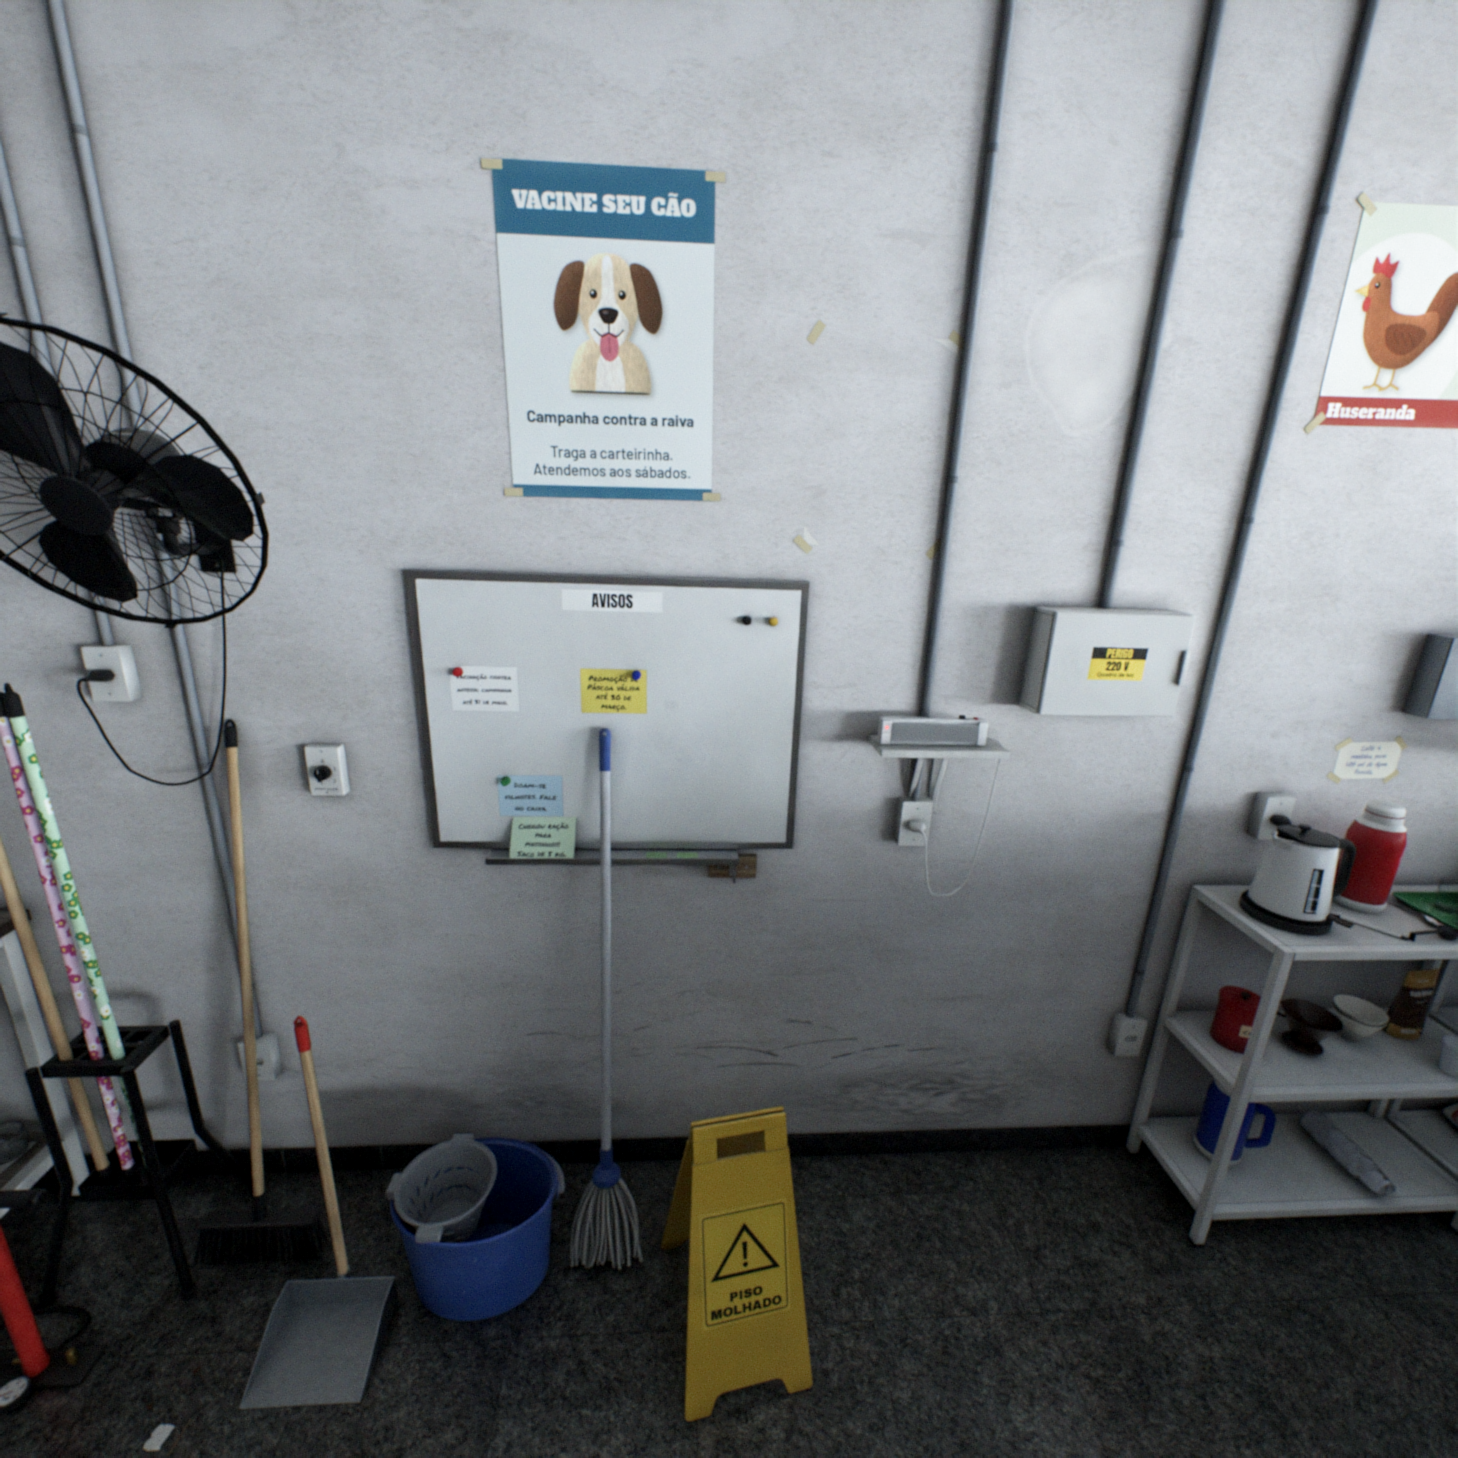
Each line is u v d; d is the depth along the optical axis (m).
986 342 1.439
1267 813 1.771
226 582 1.478
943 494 1.523
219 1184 1.885
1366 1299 1.703
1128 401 1.492
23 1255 1.690
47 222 1.276
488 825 1.660
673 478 1.475
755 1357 1.455
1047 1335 1.601
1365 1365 1.565
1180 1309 1.665
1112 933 1.890
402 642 1.538
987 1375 1.520
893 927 1.838
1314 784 1.797
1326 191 1.384
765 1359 1.460
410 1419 1.411
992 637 1.625
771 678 1.600
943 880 1.807
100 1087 1.541
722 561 1.533
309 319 1.348
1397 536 1.618
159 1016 1.770
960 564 1.570
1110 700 1.587
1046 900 1.845
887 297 1.403
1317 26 1.317
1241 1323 1.640
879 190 1.348
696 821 1.692
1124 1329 1.619
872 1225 1.839
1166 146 1.358
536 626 1.530
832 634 1.597
